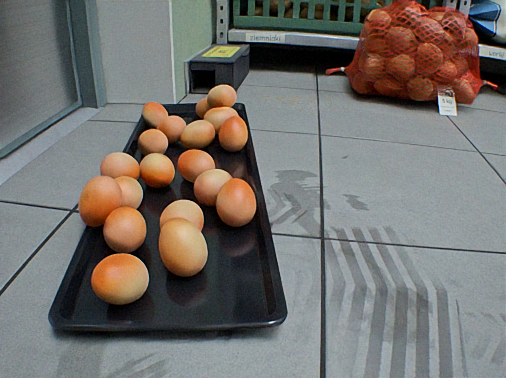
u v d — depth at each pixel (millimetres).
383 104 863
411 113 817
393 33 766
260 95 880
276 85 964
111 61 765
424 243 412
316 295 343
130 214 367
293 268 375
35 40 590
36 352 271
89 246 370
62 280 317
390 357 283
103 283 284
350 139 666
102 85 784
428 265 379
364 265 380
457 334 300
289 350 290
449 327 305
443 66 765
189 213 375
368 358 283
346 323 314
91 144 622
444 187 526
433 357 281
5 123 550
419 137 692
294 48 1462
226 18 1008
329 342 297
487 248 404
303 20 1018
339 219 450
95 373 262
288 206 472
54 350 275
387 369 273
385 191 511
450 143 675
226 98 643
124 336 295
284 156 595
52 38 637
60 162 562
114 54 756
